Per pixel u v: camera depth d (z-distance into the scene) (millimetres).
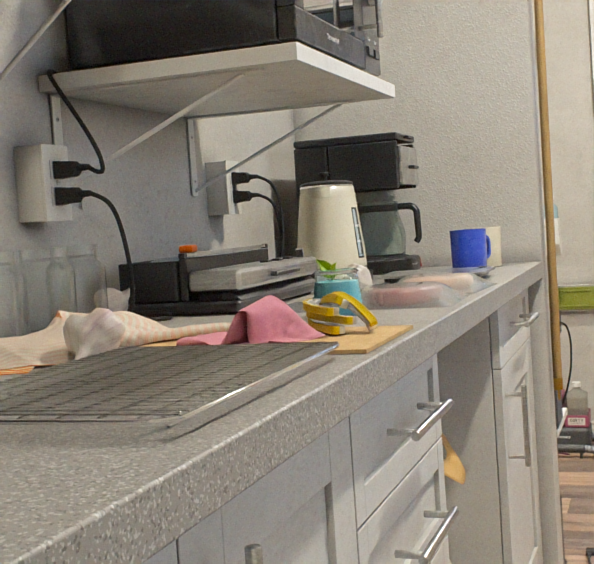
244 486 674
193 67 1487
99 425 732
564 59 4450
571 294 4462
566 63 4448
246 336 1107
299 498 890
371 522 1101
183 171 2054
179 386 773
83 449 653
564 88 4458
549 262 2556
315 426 817
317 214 2177
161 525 561
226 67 1470
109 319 1097
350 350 1025
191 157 2079
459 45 2546
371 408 1123
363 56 1822
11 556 441
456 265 2251
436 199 2591
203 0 1523
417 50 2582
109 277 1756
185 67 1491
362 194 2655
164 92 1678
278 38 1494
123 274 1650
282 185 2600
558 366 2565
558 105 4471
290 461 873
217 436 665
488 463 2065
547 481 2543
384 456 1195
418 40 2579
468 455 2078
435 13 2561
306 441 795
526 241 2522
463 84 2549
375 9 1788
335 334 1146
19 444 684
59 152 1536
